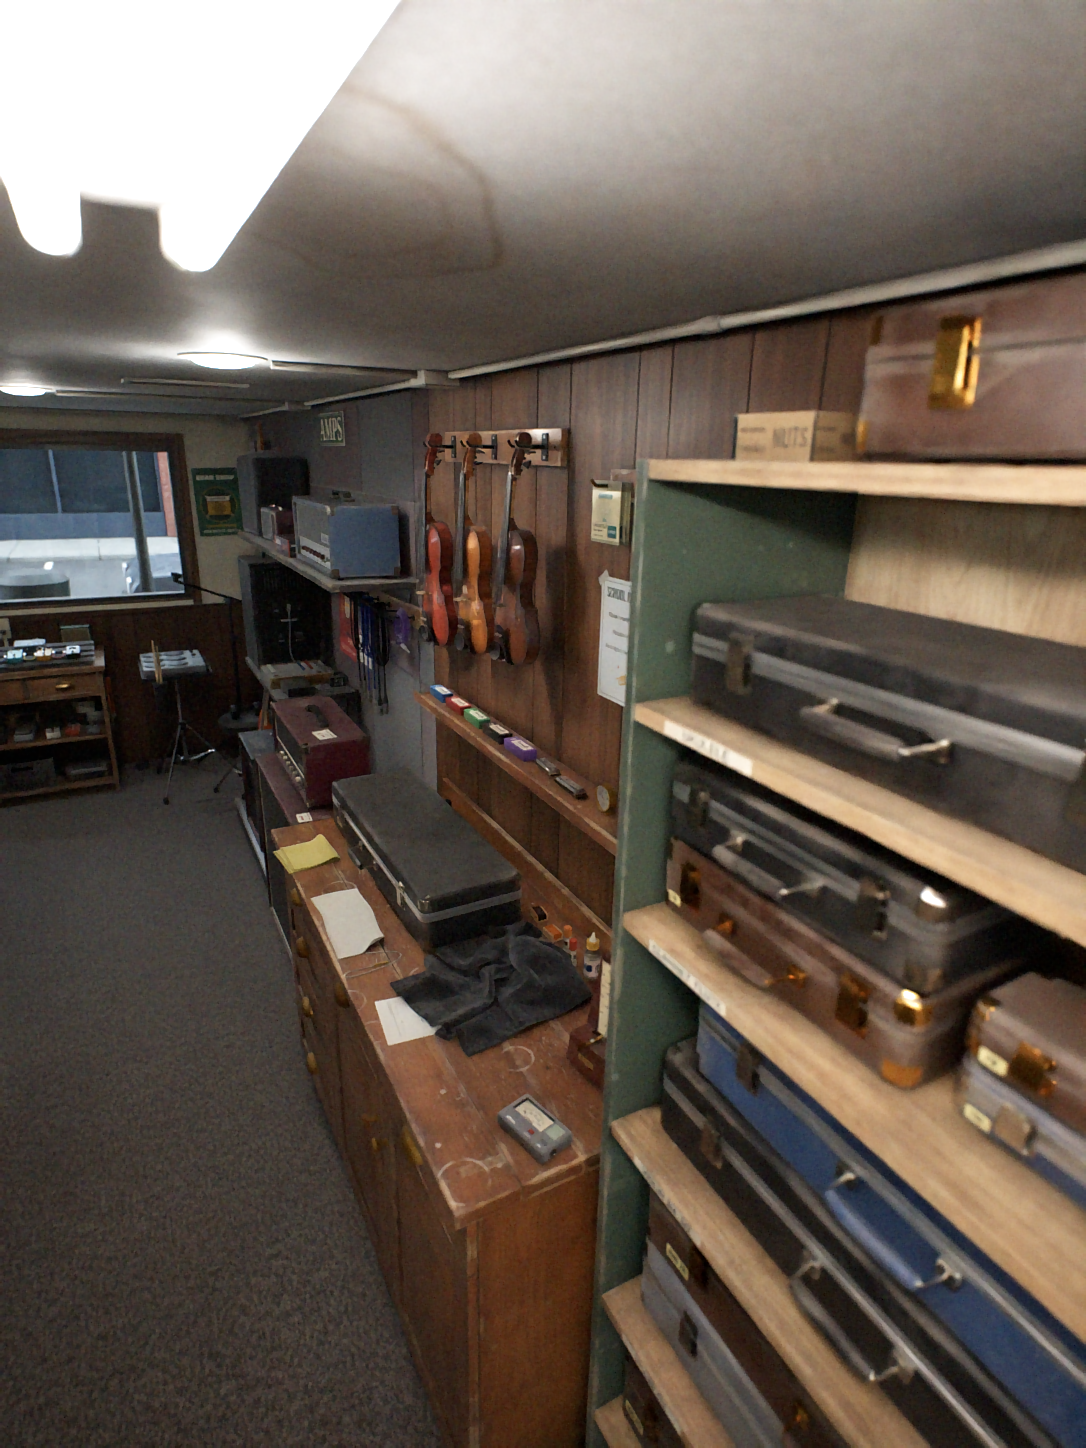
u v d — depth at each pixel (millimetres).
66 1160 2349
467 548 2036
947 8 371
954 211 666
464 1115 1412
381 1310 1958
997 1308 728
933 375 641
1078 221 686
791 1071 839
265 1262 2067
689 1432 1142
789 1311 949
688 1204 1082
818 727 735
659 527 949
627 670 1006
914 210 666
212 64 333
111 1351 1855
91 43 318
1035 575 894
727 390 1297
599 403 1622
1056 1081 668
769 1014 905
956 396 629
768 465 755
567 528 1803
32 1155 2363
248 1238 2129
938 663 699
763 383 1227
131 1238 2122
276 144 313
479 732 2171
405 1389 1794
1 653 4527
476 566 2030
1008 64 421
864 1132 760
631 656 994
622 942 1117
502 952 1779
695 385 1363
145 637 5143
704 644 939
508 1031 1613
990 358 609
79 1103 2554
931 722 687
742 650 870
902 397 678
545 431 1788
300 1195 2255
